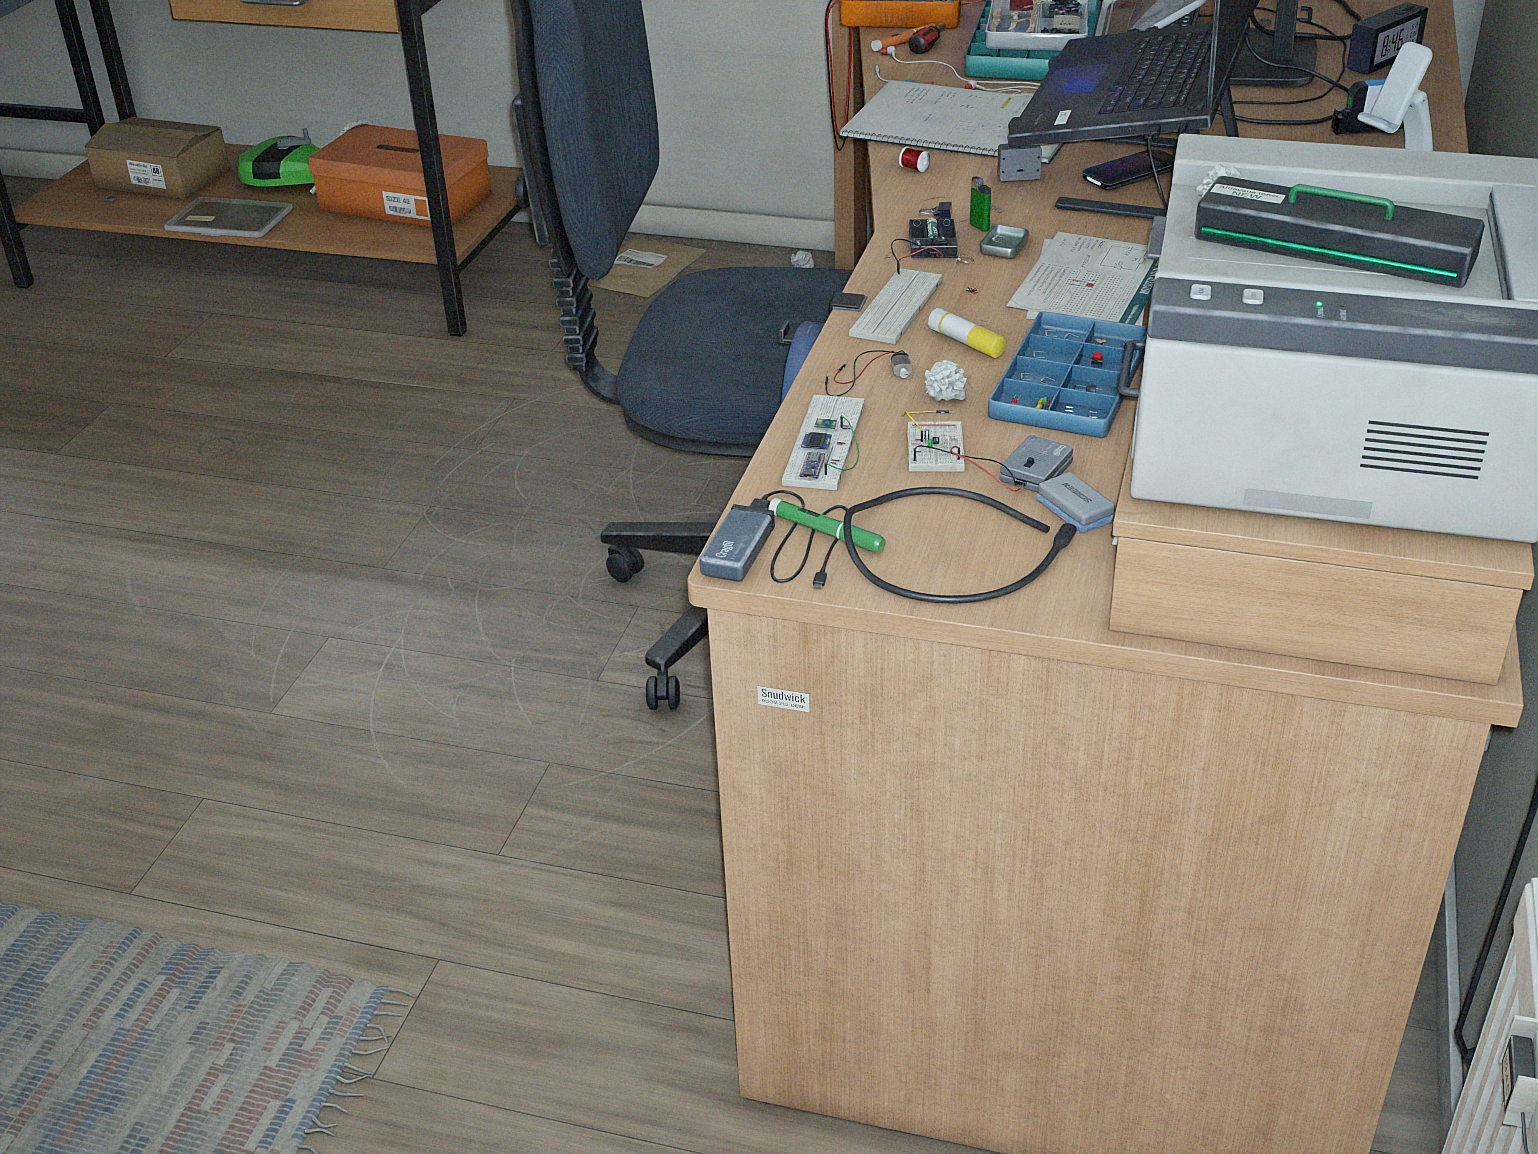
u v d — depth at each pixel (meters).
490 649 2.709
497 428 3.246
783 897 1.792
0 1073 2.067
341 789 2.460
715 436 2.336
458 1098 2.026
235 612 2.807
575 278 2.455
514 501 3.045
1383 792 1.502
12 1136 1.994
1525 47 2.563
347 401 3.346
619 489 3.065
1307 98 2.484
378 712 2.594
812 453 1.725
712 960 2.185
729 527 1.612
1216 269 1.446
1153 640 1.493
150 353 3.530
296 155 3.755
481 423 3.263
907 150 2.308
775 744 1.669
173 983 2.175
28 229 4.045
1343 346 1.328
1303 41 2.637
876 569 1.589
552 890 2.290
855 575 1.583
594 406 3.300
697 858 2.330
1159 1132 1.844
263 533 2.989
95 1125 2.003
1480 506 1.377
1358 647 1.445
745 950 1.857
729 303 2.575
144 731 2.575
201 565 2.917
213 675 2.678
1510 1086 1.112
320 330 3.586
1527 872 1.743
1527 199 1.486
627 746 2.516
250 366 3.471
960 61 2.645
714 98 3.688
